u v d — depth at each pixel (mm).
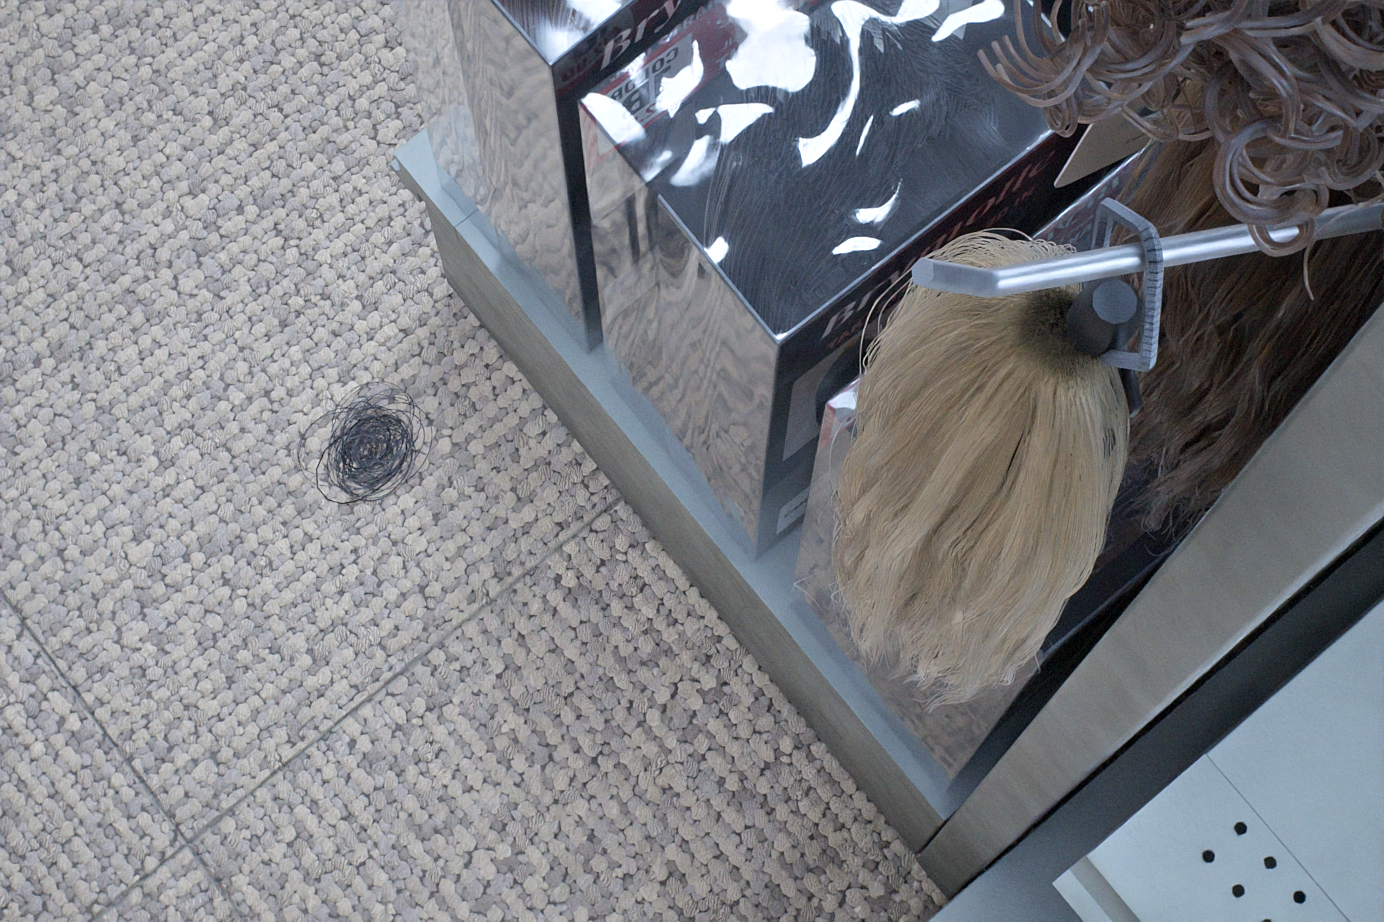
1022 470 494
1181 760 1136
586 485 1318
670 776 1279
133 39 1381
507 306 1222
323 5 1387
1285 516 516
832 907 1263
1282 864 775
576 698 1289
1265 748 785
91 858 1266
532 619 1299
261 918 1259
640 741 1283
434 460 1321
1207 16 232
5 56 1378
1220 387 613
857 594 626
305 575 1304
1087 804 1132
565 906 1262
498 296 1225
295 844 1269
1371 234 544
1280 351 583
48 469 1318
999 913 1119
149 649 1294
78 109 1370
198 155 1364
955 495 516
